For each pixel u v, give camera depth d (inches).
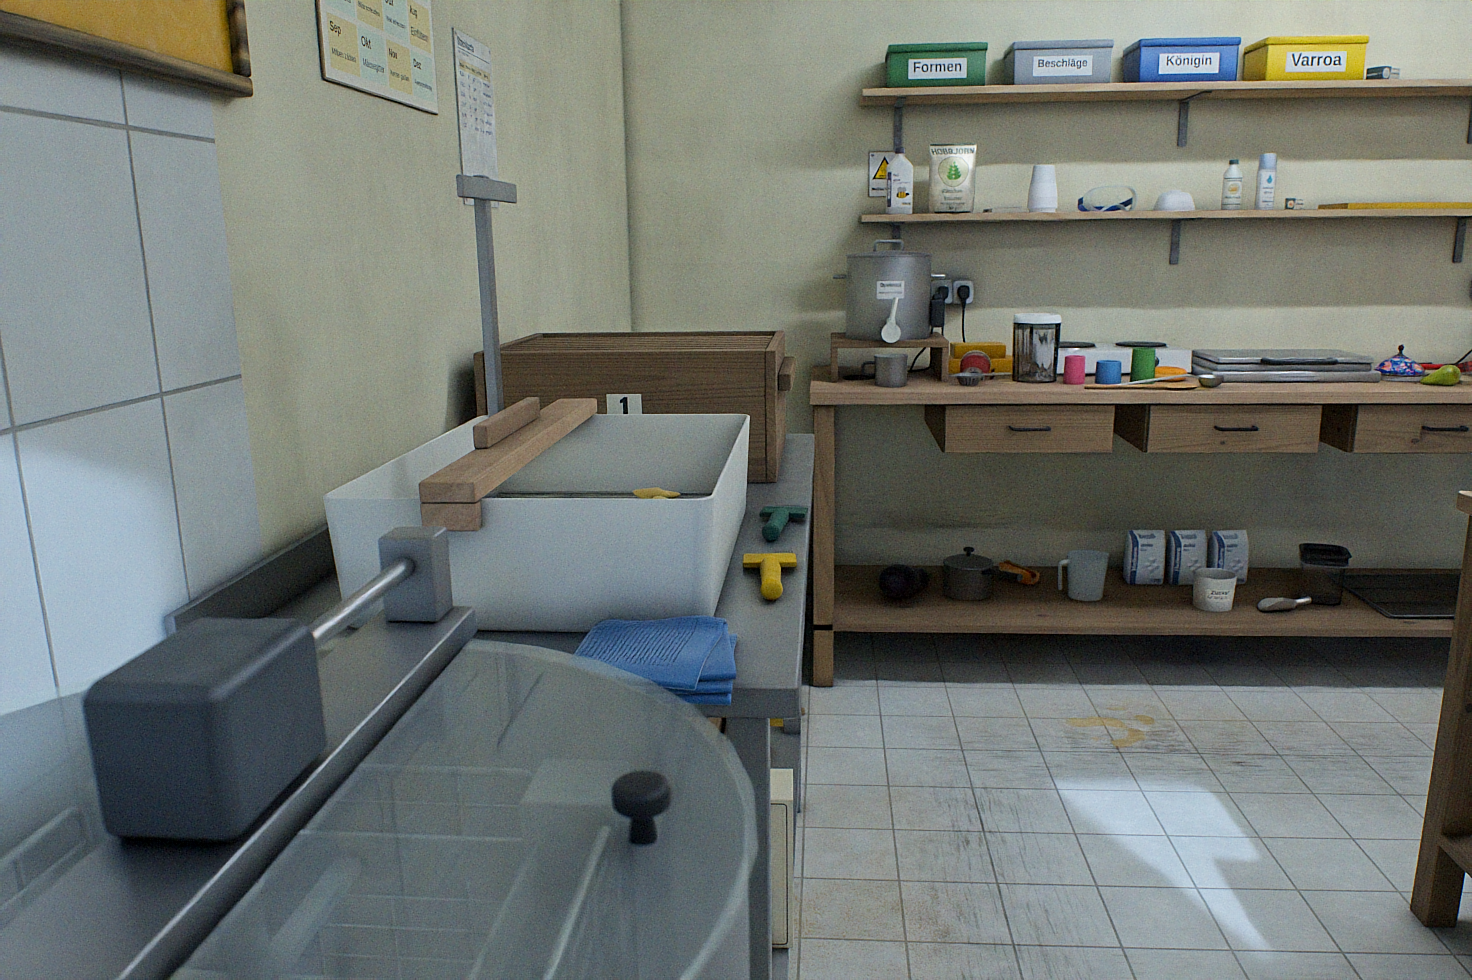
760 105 133.93
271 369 49.32
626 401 72.51
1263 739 110.07
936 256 136.41
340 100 56.13
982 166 133.48
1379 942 77.79
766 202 136.57
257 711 19.48
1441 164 129.05
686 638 42.25
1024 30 129.49
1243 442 114.29
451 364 73.27
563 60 103.90
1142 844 91.45
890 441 142.30
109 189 37.87
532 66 92.94
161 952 16.56
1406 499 138.59
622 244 134.60
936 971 76.00
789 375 73.63
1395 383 116.91
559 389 72.71
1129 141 131.41
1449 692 76.52
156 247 40.64
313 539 52.33
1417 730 111.20
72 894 17.61
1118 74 129.76
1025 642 138.02
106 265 37.76
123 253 38.69
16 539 33.53
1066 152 132.30
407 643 28.81
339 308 56.25
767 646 43.50
